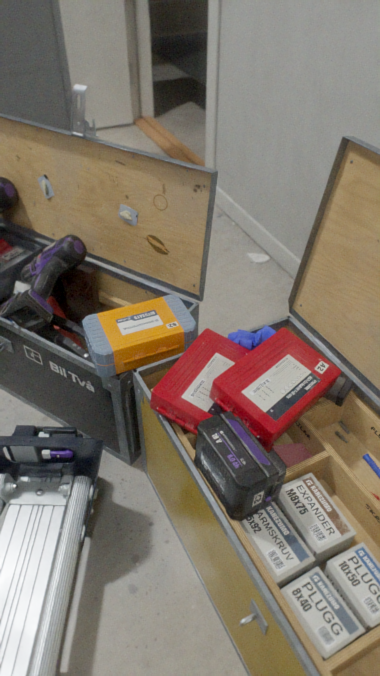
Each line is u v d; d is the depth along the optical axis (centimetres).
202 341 80.3
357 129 110.5
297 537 62.8
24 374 104.2
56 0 133.5
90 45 218.3
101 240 106.9
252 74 141.9
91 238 108.3
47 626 69.5
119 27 218.3
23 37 134.0
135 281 105.7
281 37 125.6
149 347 83.5
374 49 100.2
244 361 73.1
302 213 138.4
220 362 77.8
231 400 68.7
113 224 103.0
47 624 69.8
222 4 146.0
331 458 71.0
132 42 229.8
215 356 78.5
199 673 74.0
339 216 77.1
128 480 98.3
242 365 72.4
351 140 70.8
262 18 130.5
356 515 69.6
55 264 102.9
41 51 138.5
